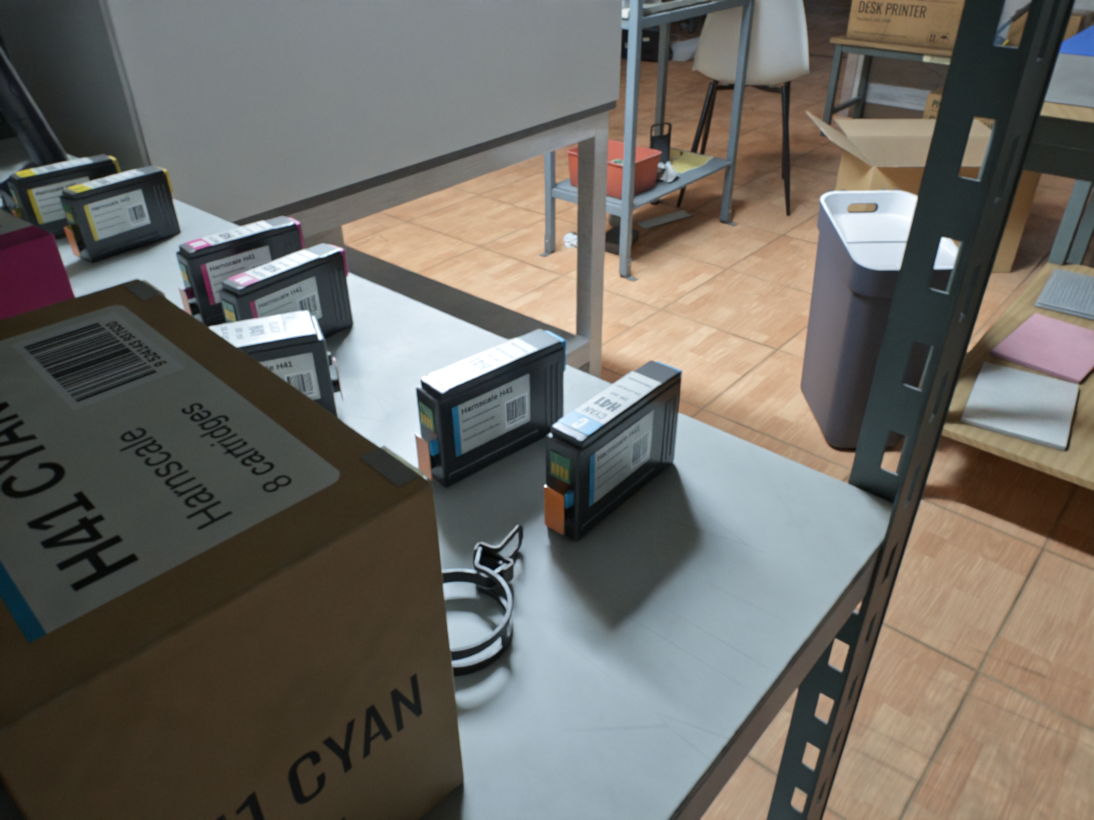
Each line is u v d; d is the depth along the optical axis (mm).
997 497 1809
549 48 1470
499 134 1450
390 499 214
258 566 194
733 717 314
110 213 682
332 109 1177
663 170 2874
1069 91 1351
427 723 262
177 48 987
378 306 611
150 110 988
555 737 308
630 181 2603
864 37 3886
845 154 2897
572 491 381
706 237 3080
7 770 162
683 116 4546
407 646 239
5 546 201
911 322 375
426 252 2994
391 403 501
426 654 247
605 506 404
